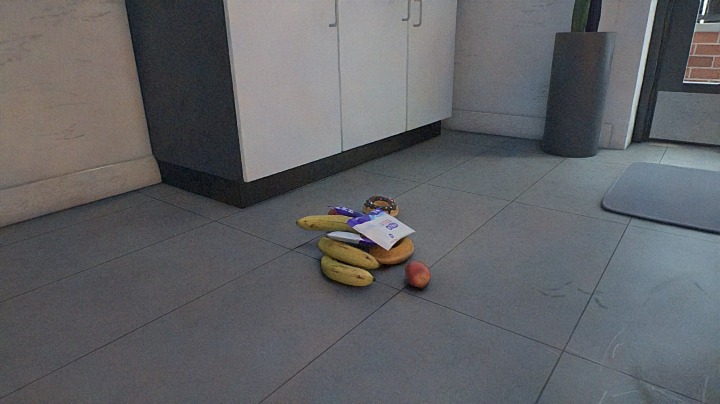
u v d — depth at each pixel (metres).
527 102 2.025
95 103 1.341
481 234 1.100
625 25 1.713
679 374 0.639
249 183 1.299
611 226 1.127
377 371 0.661
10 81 1.166
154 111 1.422
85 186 1.355
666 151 1.802
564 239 1.063
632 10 1.685
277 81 1.239
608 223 1.145
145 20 1.305
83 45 1.284
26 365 0.686
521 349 0.699
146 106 1.445
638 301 0.814
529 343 0.712
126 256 1.028
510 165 1.658
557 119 1.733
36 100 1.220
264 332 0.754
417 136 2.005
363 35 1.491
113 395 0.625
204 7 1.123
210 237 1.117
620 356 0.678
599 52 1.600
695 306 0.794
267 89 1.218
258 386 0.637
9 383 0.650
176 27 1.221
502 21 1.989
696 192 1.320
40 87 1.222
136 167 1.469
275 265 0.974
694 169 1.535
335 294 0.860
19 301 0.857
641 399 0.598
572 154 1.737
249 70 1.159
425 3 1.746
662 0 1.753
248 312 0.810
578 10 1.624
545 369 0.656
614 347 0.698
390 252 0.943
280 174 1.389
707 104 1.794
